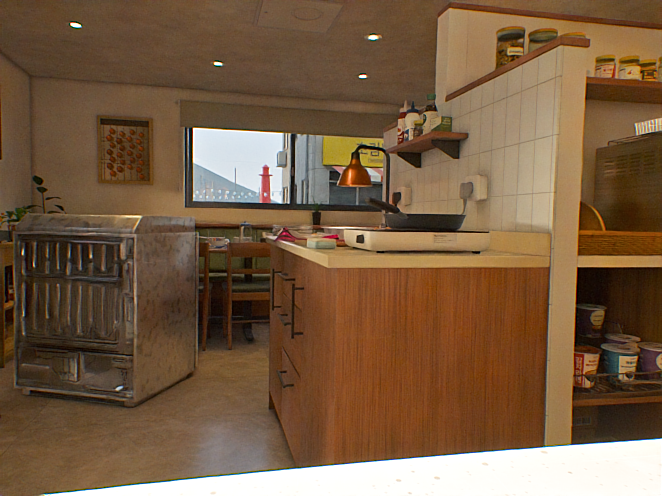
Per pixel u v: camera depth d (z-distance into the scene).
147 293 2.659
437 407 1.328
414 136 2.033
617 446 0.202
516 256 1.358
